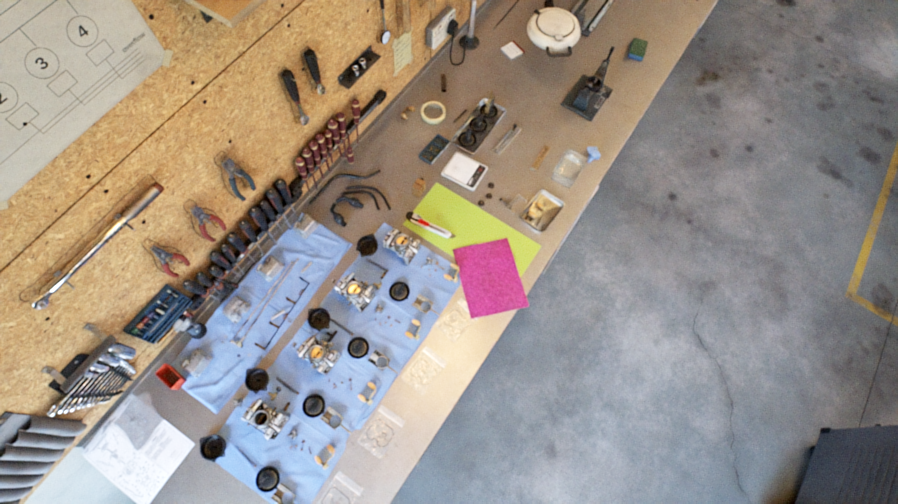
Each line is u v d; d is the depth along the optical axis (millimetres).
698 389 2384
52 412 1160
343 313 1585
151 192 1049
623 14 2146
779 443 2287
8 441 1124
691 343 2475
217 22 999
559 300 2557
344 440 1433
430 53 1923
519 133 1879
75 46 785
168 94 994
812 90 3157
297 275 1635
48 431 1183
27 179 836
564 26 1668
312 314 1574
